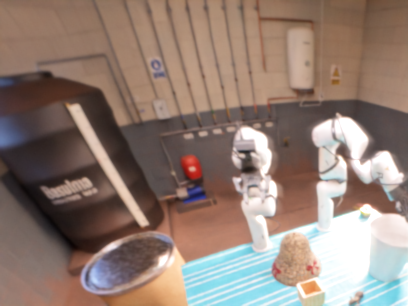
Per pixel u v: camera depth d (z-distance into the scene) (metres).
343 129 0.883
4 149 1.358
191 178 3.046
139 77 2.196
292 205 3.414
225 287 1.115
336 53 2.992
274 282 1.146
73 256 2.402
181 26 2.038
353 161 0.879
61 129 1.500
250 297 1.078
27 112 1.278
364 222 1.537
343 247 1.348
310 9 2.445
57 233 2.271
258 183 0.727
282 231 2.955
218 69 2.485
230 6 2.097
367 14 2.701
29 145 1.414
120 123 2.417
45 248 2.014
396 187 0.829
